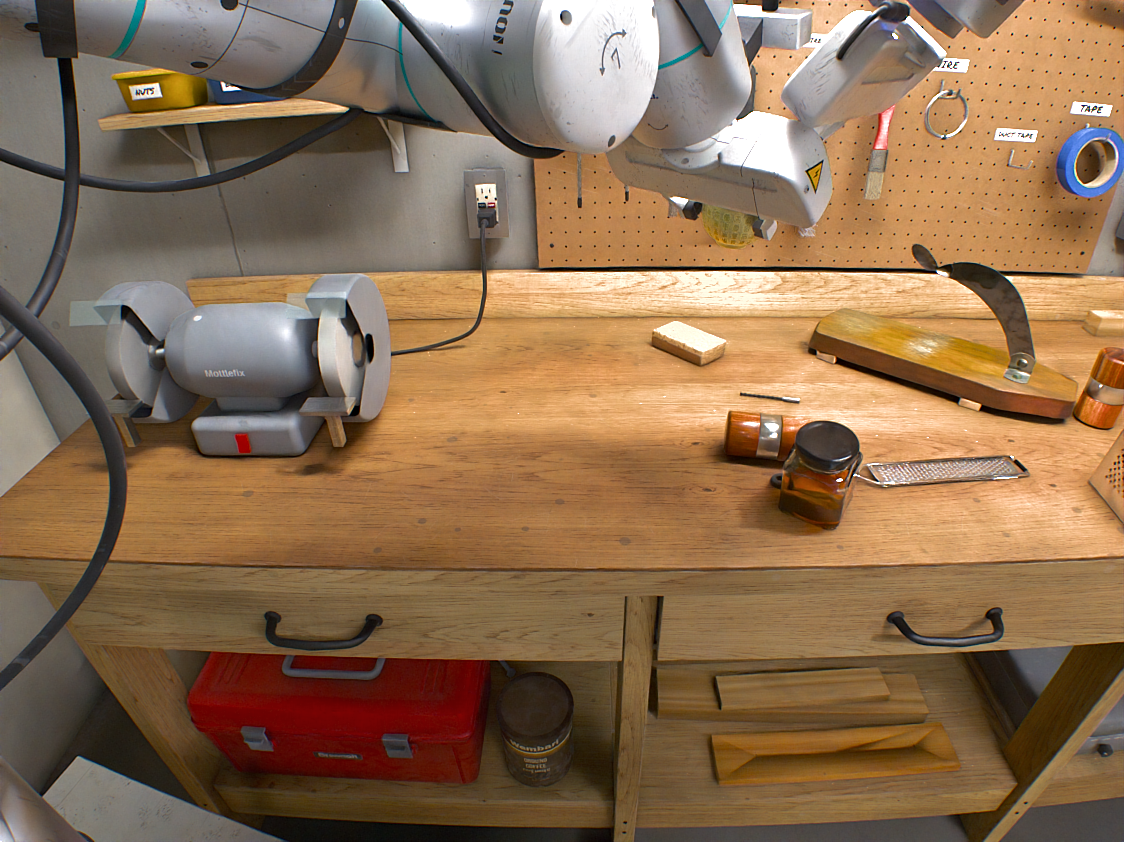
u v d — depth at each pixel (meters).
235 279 1.149
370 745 1.004
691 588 0.658
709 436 0.842
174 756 0.979
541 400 0.927
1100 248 1.102
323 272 1.160
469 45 0.315
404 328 1.154
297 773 1.079
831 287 1.140
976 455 0.794
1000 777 1.052
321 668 1.027
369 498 0.742
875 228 1.073
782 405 0.906
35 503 0.735
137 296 0.743
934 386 0.912
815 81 0.411
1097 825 1.172
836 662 1.281
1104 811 1.195
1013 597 0.713
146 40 0.253
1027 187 1.024
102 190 1.073
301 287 1.154
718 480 0.761
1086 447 0.803
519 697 1.052
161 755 0.980
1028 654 1.148
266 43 0.283
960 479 0.744
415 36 0.305
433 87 0.349
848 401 0.913
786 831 1.219
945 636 0.751
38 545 0.671
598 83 0.316
